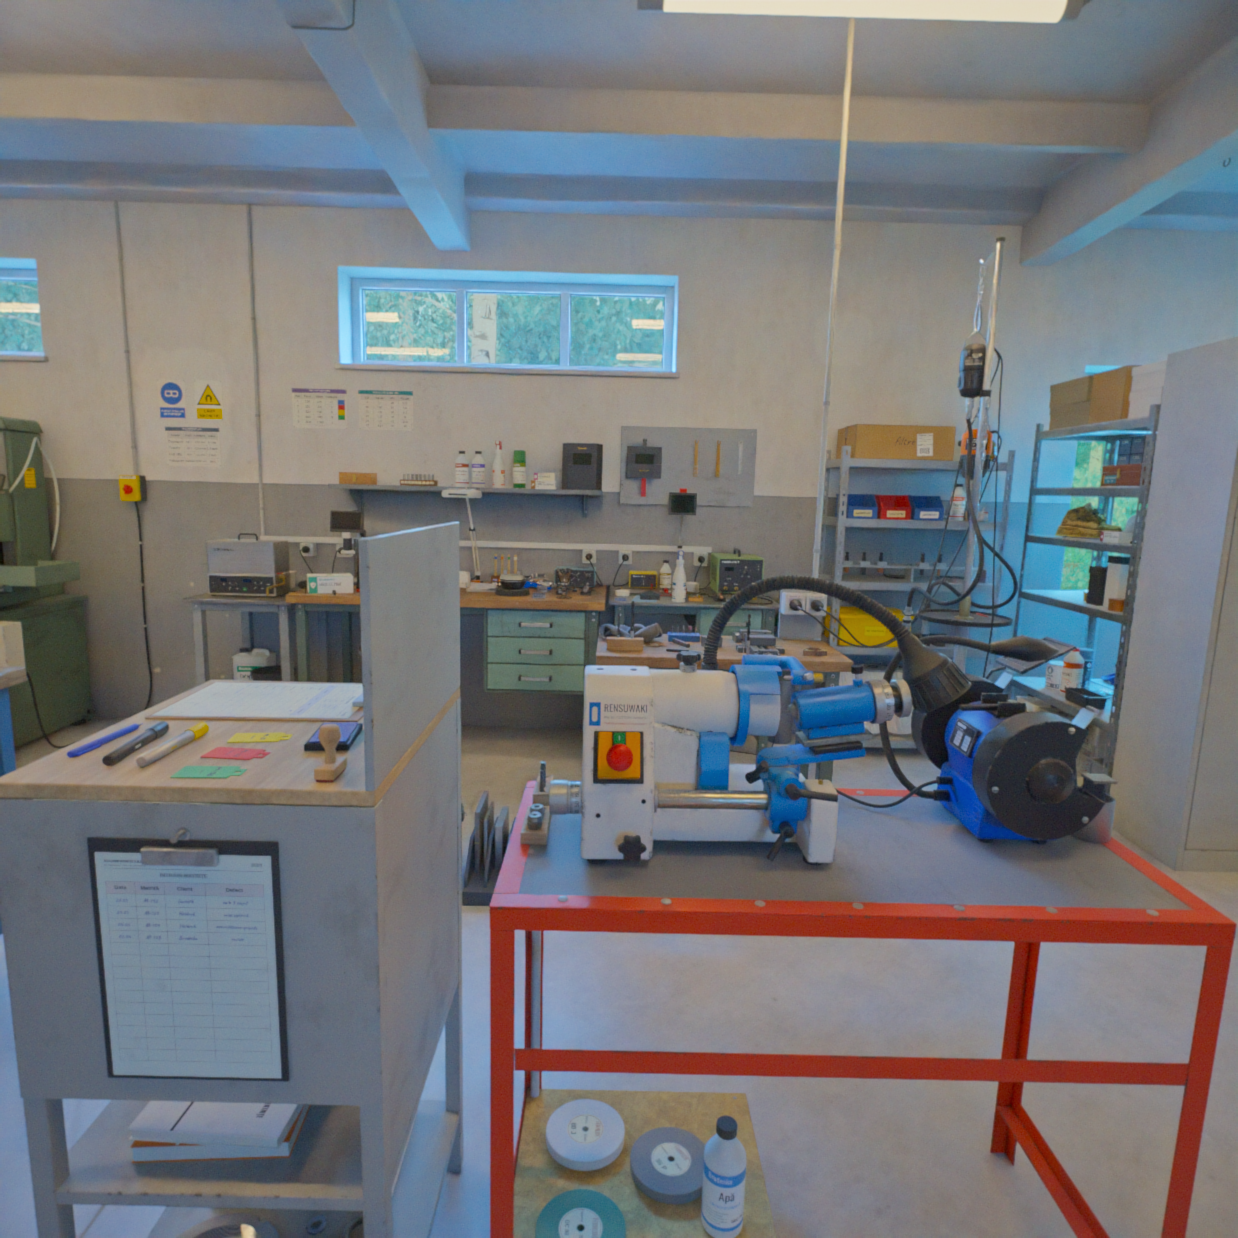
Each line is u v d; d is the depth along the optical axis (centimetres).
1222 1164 163.9
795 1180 157.5
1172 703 298.6
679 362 420.9
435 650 123.2
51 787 92.9
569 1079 183.0
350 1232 128.8
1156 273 413.6
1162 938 106.9
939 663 126.1
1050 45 273.7
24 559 410.2
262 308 416.5
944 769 143.7
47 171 388.8
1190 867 295.3
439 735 128.5
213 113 313.4
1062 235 372.6
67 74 307.9
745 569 403.5
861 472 430.2
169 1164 106.5
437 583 123.4
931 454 391.8
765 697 125.5
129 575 439.3
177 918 94.9
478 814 267.0
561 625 372.3
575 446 407.9
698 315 417.0
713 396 423.7
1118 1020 209.0
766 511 433.6
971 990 220.2
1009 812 120.7
